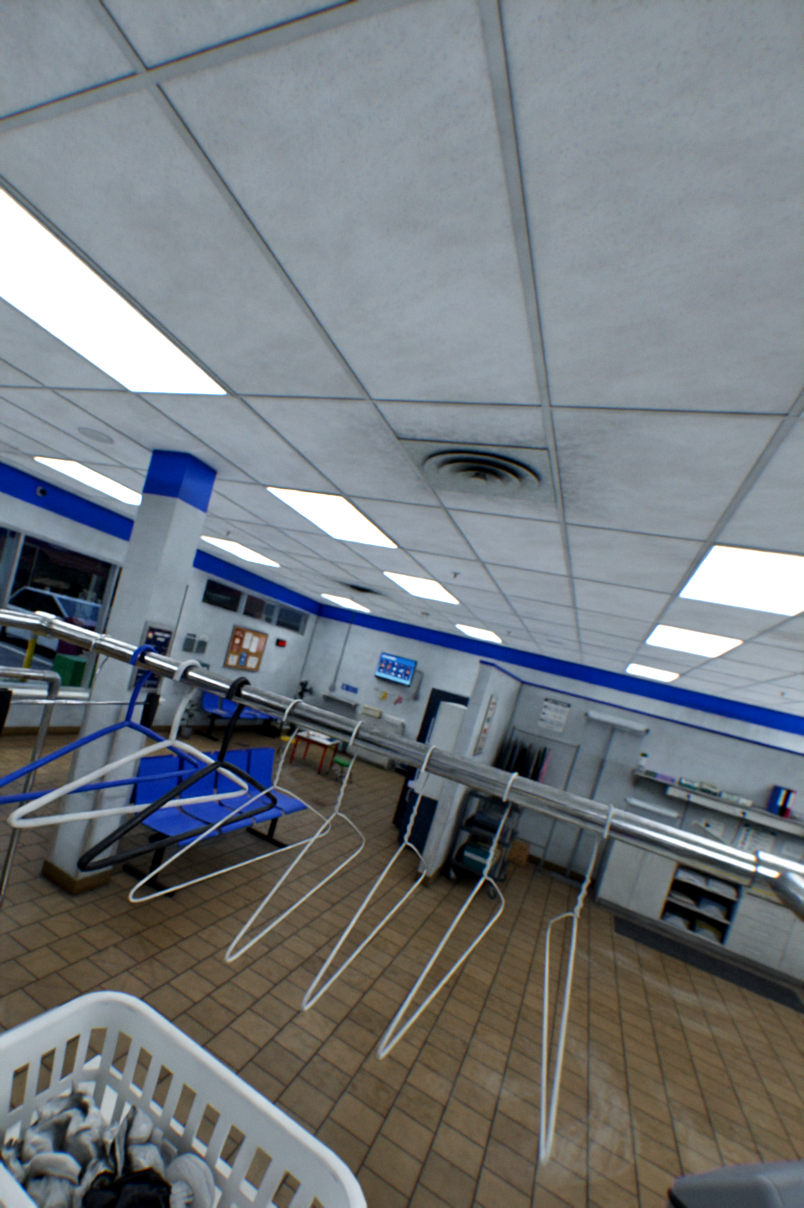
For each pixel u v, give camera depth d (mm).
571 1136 2761
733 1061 3868
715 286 1171
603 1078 3285
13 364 2790
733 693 8034
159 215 1424
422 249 1293
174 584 3696
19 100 1190
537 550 3507
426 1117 2628
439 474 2644
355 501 3543
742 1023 4473
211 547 7927
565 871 7175
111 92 1105
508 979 4137
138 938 3389
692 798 6416
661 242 1103
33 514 6160
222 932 3707
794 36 742
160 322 1966
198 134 1151
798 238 1017
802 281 1103
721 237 1057
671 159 941
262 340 1896
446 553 4278
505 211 1131
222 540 6895
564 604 4982
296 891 4617
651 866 6181
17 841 1458
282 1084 2587
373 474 2938
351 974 3635
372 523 3965
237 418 2678
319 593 10259
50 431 3915
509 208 1122
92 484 5505
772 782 6300
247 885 4481
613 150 953
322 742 9081
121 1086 1080
